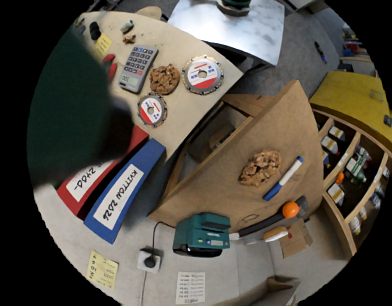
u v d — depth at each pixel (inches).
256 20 8.90
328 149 20.19
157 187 19.78
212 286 6.44
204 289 5.38
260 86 34.25
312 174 8.13
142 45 6.67
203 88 9.80
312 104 30.40
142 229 10.97
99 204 3.42
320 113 26.15
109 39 4.77
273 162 6.29
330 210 10.61
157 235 11.86
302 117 5.30
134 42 6.43
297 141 6.17
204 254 13.31
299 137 6.01
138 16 4.03
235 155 6.68
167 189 17.02
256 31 10.46
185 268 8.82
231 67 8.84
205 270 9.85
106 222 3.01
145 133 11.93
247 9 6.73
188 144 34.43
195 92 10.00
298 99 4.78
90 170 4.15
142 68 7.91
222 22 10.04
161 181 21.71
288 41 21.81
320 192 11.18
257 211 10.76
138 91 9.30
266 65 15.28
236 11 7.41
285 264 12.25
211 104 10.76
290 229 13.63
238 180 7.78
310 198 11.42
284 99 4.90
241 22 9.70
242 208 10.05
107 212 3.55
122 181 6.06
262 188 8.41
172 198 9.12
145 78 9.08
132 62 7.42
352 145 10.04
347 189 11.12
